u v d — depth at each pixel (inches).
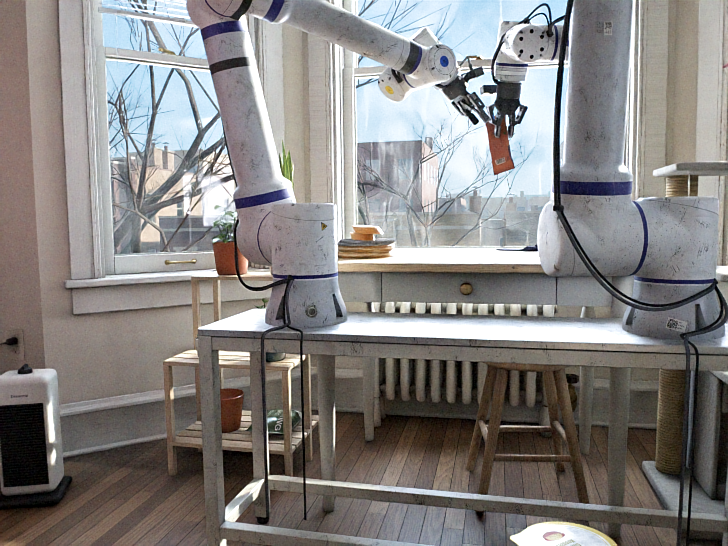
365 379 90.40
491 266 60.90
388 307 95.22
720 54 83.02
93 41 84.28
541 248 50.88
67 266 84.68
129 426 90.44
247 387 100.40
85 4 82.54
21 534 64.15
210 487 55.22
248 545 62.06
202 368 54.23
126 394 90.33
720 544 60.53
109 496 73.34
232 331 53.17
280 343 52.26
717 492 66.74
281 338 52.15
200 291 94.67
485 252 79.97
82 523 66.64
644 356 45.26
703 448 69.68
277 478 65.95
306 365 82.62
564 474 78.37
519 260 64.37
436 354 49.07
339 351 51.04
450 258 68.80
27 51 79.98
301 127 102.79
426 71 63.49
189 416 95.38
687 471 74.81
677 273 46.86
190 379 95.52
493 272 60.96
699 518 55.55
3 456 69.50
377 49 60.72
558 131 45.16
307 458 83.90
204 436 54.85
